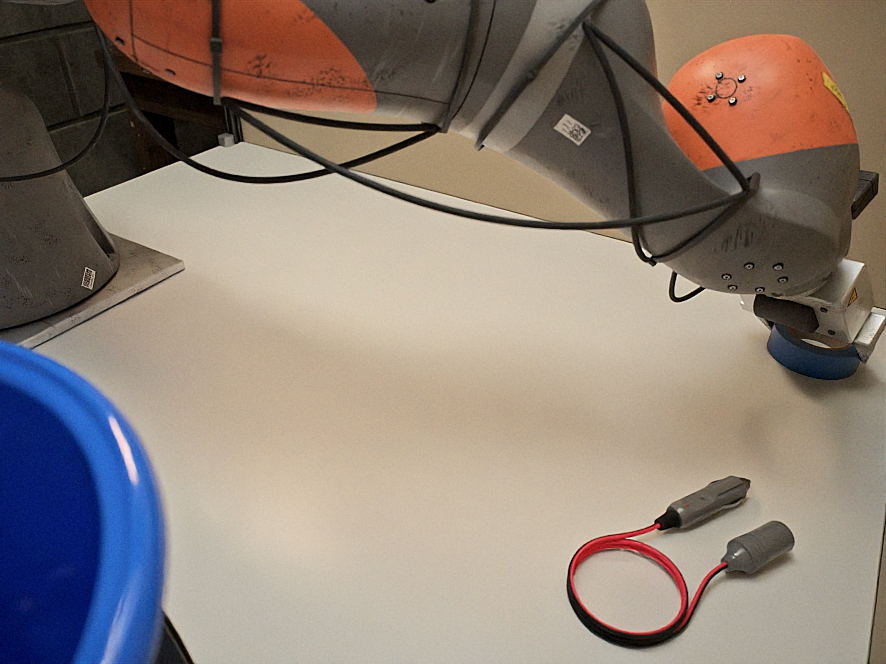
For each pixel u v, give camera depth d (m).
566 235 0.928
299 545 0.508
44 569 0.296
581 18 0.388
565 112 0.420
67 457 0.234
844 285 0.582
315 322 0.749
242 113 0.390
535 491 0.554
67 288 0.736
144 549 0.176
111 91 1.758
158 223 0.941
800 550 0.511
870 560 0.504
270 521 0.526
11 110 0.678
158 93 1.483
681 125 0.479
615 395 0.654
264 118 1.157
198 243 0.895
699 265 0.471
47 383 0.233
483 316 0.763
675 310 0.778
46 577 0.299
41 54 1.585
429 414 0.629
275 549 0.505
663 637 0.444
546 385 0.665
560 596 0.476
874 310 0.784
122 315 0.755
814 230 0.439
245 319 0.752
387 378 0.671
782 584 0.487
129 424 0.217
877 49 0.677
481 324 0.750
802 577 0.492
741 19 0.726
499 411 0.633
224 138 1.173
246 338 0.722
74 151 1.722
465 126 0.445
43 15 1.563
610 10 0.403
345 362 0.691
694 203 0.434
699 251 0.458
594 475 0.570
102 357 0.692
